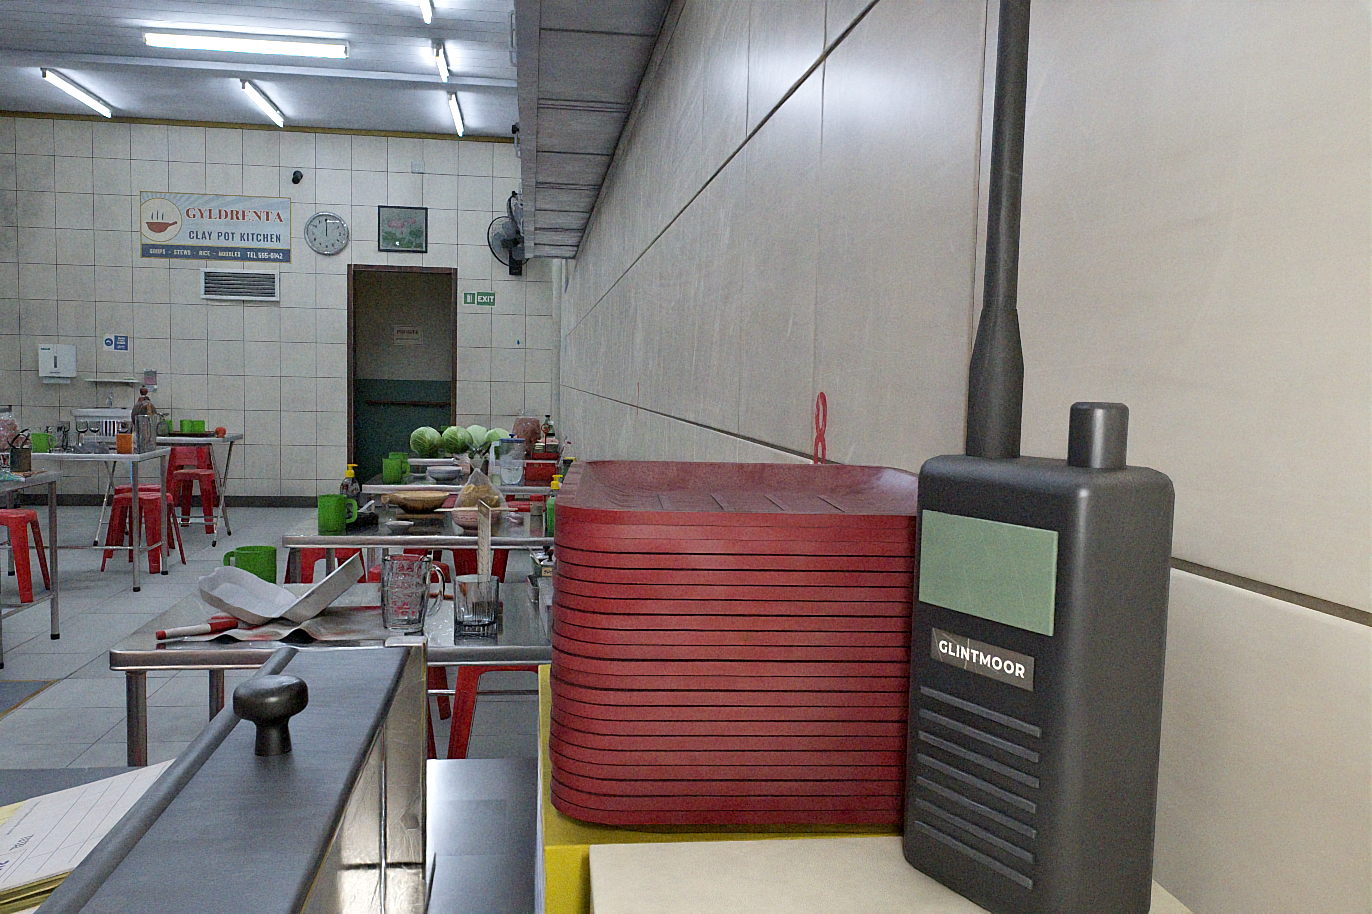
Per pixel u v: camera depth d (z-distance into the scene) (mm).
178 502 9707
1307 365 311
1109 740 253
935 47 603
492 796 581
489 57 7380
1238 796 339
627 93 2361
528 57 2098
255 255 9668
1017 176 281
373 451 11287
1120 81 413
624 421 2549
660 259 1883
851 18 764
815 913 273
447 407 11289
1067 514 247
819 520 331
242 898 247
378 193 9767
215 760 336
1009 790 264
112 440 7414
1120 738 255
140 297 9571
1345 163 298
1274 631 324
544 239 4915
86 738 3638
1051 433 463
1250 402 335
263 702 332
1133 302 401
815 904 277
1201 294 361
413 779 485
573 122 2642
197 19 6725
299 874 258
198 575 6542
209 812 296
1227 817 344
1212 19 357
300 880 255
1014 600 260
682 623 330
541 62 2143
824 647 335
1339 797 297
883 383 684
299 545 3173
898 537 333
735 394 1176
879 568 333
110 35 7099
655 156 1978
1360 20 293
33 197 9391
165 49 7377
